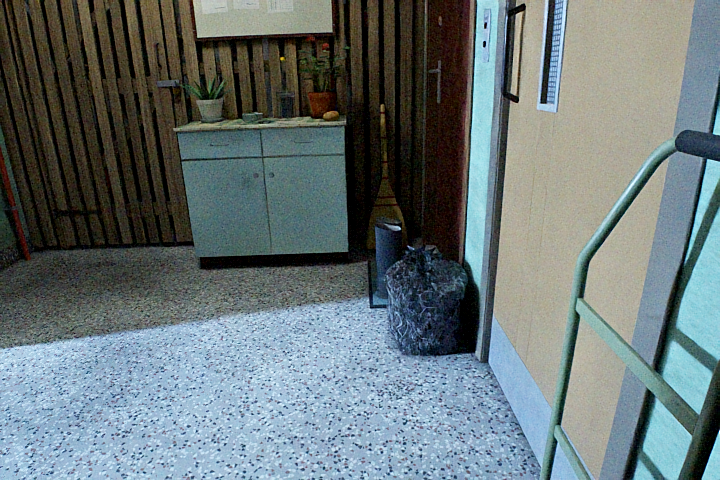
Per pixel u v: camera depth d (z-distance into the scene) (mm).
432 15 2499
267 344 1913
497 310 1613
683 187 641
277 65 2706
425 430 1422
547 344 1201
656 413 725
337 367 1749
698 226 625
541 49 1163
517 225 1393
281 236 2618
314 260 2740
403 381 1658
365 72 3564
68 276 2638
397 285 1757
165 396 1604
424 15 2661
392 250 2157
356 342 1912
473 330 1860
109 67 2669
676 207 658
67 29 2586
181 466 1303
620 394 816
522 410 1388
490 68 1515
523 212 1341
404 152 2909
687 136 507
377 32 2659
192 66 2690
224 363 1790
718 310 591
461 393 1584
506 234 1494
